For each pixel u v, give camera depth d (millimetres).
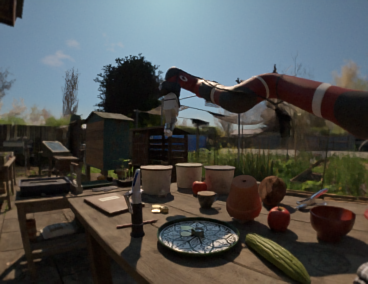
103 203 640
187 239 416
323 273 254
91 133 2534
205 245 387
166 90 892
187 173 985
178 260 341
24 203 991
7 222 1741
